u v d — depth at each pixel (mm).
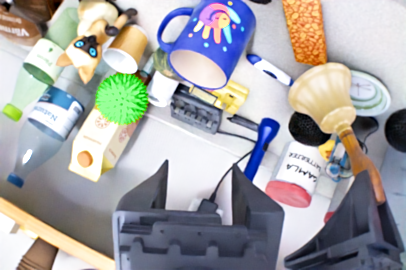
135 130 872
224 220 814
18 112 618
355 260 316
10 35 757
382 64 465
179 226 205
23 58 905
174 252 204
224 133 857
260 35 530
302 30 462
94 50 544
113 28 546
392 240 348
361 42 451
